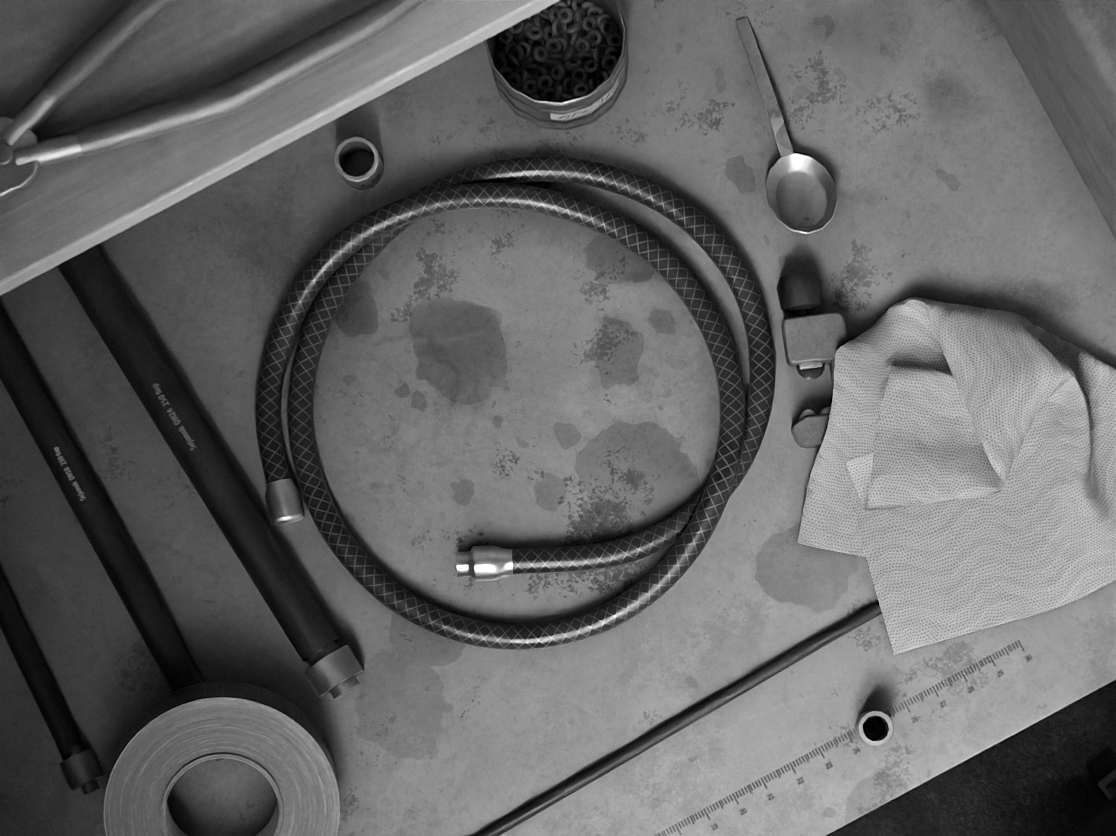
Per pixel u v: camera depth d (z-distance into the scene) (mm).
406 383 1965
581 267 1970
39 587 1957
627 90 1976
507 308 1968
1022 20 1893
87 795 1950
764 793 1951
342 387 1965
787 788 1951
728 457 1932
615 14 1933
